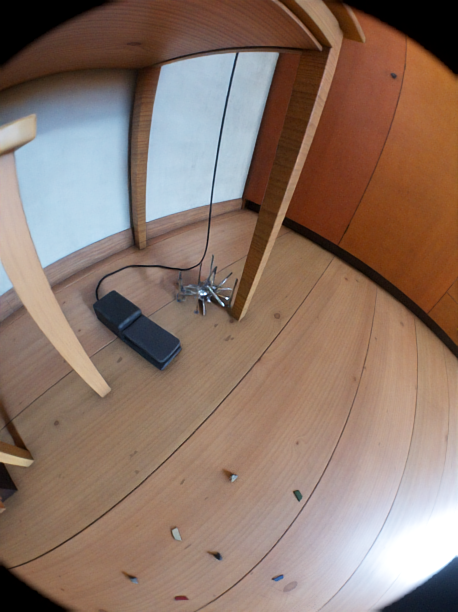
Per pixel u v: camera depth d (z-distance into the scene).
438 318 0.672
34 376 0.336
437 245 0.546
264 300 0.634
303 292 0.702
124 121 0.369
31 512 0.139
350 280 0.844
